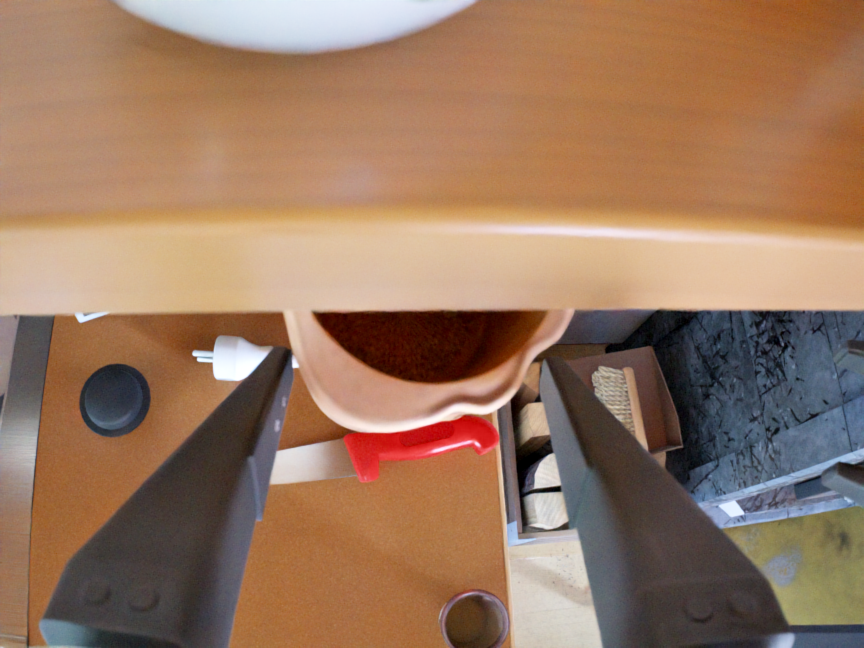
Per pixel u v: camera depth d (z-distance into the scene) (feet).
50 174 0.230
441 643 1.581
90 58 0.254
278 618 1.560
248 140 0.244
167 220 0.230
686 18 0.305
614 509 0.363
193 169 0.237
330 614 1.580
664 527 0.344
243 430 0.416
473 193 0.246
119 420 1.599
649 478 0.387
